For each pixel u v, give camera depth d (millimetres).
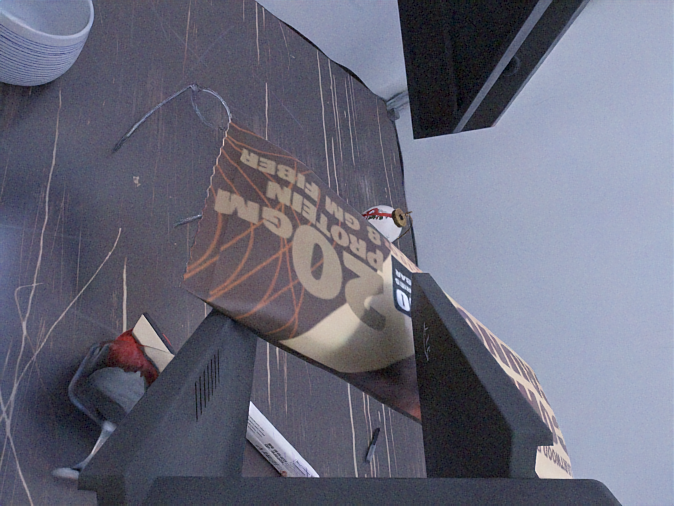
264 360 522
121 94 484
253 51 680
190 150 532
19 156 389
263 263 96
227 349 87
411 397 116
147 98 508
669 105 653
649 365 605
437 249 852
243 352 102
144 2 547
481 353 73
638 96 679
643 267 631
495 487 51
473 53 103
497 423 57
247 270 93
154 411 56
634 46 706
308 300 101
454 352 78
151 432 52
